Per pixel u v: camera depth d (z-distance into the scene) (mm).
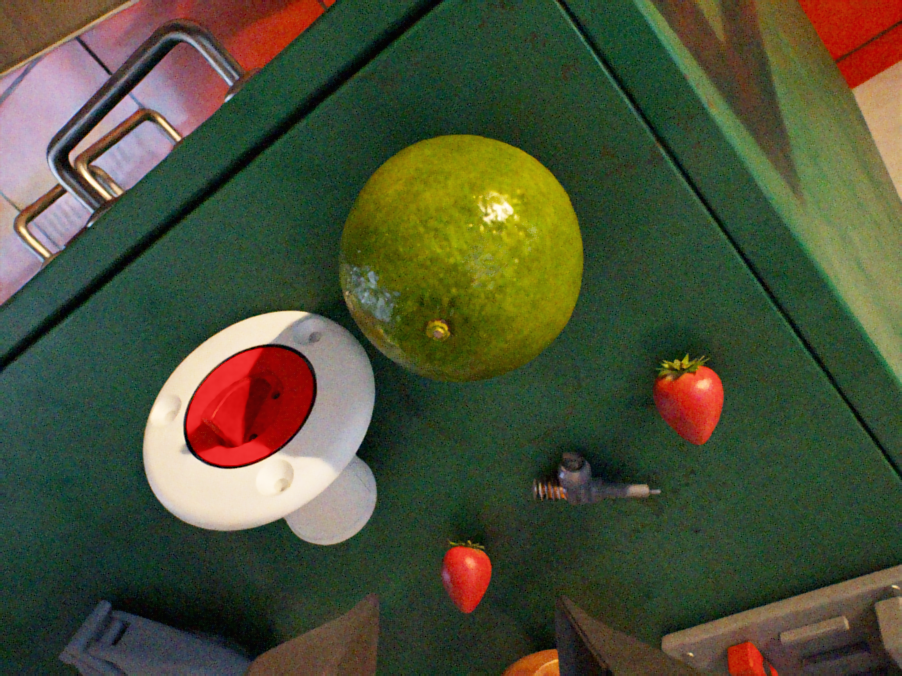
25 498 449
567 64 270
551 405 345
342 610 447
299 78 294
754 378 319
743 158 275
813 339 305
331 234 322
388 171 252
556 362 333
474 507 386
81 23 292
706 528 364
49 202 698
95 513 445
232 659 461
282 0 1202
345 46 284
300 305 343
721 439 337
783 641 374
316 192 313
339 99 292
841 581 365
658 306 310
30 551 475
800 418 324
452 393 352
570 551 389
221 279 344
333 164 306
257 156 313
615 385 333
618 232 297
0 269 1585
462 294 239
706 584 382
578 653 234
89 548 462
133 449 411
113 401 396
